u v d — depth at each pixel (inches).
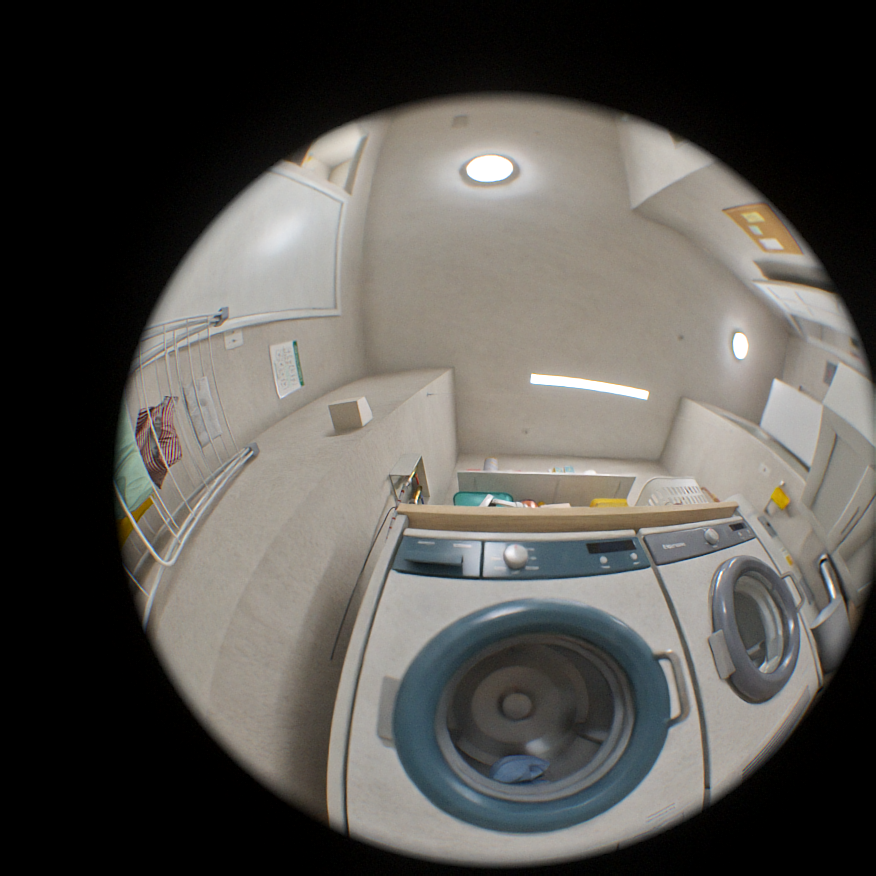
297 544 11.47
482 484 57.38
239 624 4.36
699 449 60.62
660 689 6.72
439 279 48.10
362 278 43.61
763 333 37.42
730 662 6.19
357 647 10.01
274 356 24.57
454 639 10.68
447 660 9.68
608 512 21.23
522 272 47.38
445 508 21.28
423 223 34.11
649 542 18.46
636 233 32.00
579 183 21.80
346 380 53.57
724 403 66.16
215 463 14.98
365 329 55.46
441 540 18.80
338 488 17.26
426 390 41.76
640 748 3.92
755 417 66.51
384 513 26.86
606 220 31.23
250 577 6.48
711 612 11.41
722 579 12.32
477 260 44.76
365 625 11.50
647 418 75.40
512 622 11.91
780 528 24.21
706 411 54.92
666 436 79.63
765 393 56.39
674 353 58.04
